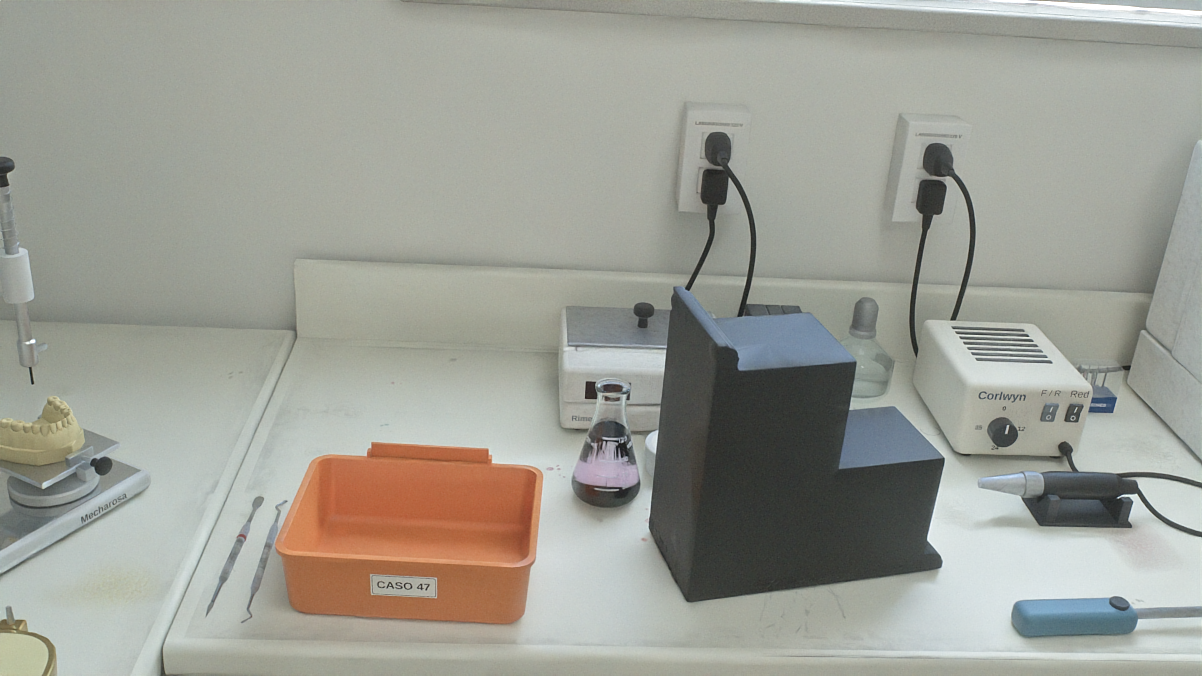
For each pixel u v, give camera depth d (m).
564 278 1.333
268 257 1.341
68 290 1.345
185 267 1.340
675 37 1.259
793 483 0.923
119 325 1.345
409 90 1.269
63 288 1.343
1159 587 1.010
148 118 1.267
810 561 0.965
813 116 1.304
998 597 0.983
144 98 1.257
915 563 1.000
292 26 1.234
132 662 0.846
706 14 1.231
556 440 1.173
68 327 1.332
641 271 1.372
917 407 1.288
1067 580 1.011
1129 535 1.082
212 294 1.356
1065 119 1.320
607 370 1.157
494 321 1.351
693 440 0.910
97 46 1.232
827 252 1.374
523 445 1.160
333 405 1.208
